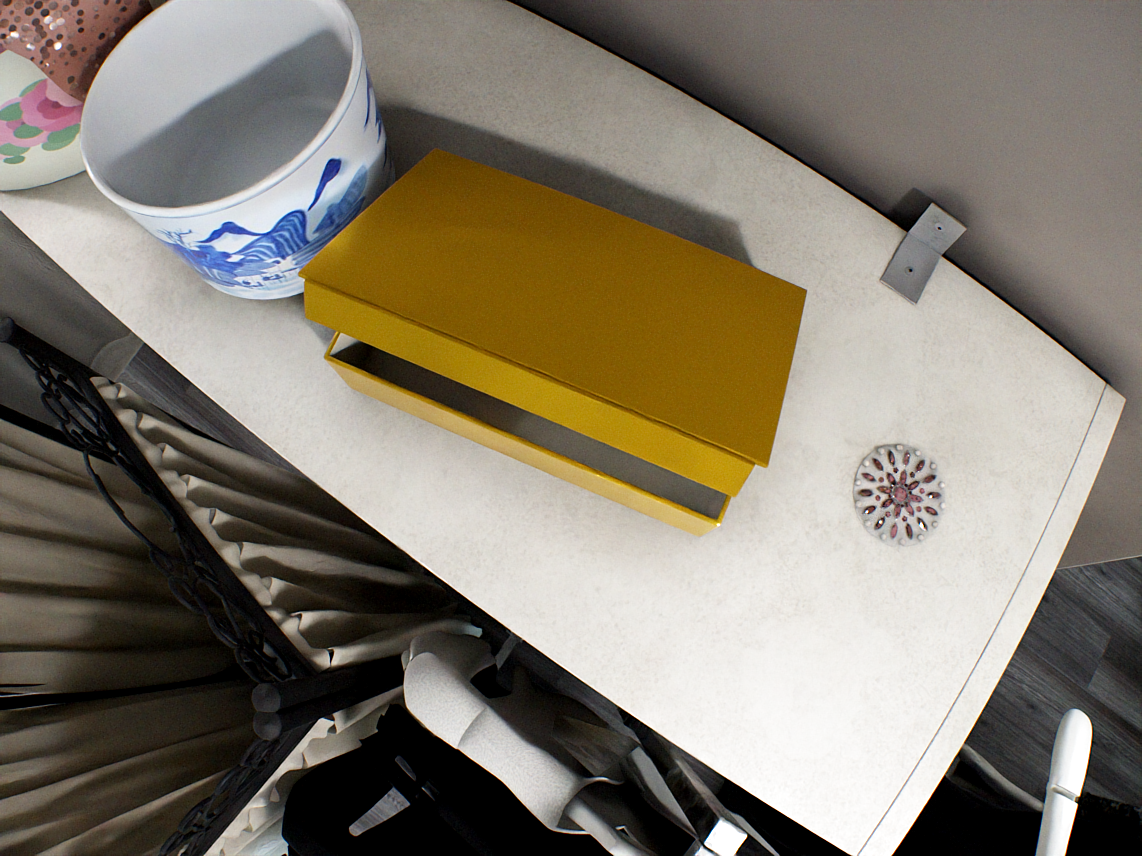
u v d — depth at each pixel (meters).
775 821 1.462
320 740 0.756
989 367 0.508
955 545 0.479
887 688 0.458
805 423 0.499
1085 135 0.370
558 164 0.545
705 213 0.535
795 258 0.527
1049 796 0.525
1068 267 0.465
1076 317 0.498
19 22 0.378
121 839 0.888
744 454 0.353
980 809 0.858
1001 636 0.464
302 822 0.610
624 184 0.541
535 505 0.488
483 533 0.485
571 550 0.482
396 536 0.485
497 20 0.579
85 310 2.175
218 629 0.563
